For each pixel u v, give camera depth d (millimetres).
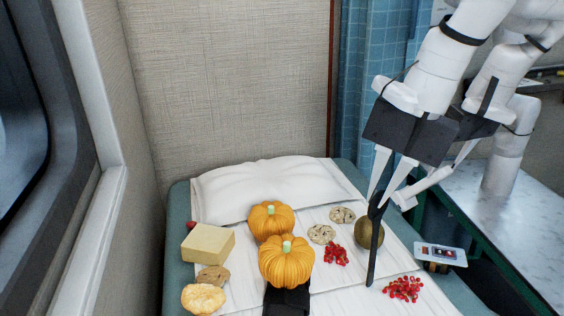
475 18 436
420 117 521
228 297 731
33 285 342
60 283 406
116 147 625
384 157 597
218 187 990
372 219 647
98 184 601
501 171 1131
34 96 498
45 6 473
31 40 478
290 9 1177
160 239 1209
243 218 938
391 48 1153
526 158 1910
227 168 1066
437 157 544
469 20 439
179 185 1141
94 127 600
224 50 1185
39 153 498
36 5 462
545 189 1191
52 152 515
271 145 1388
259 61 1230
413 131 544
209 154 1342
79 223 503
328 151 1459
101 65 755
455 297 711
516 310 1231
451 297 711
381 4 1074
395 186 610
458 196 1173
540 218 1056
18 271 323
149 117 1225
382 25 1103
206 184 1018
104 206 523
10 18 456
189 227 920
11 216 391
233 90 1254
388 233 888
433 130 531
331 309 694
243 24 1163
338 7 1310
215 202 944
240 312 697
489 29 451
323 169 1067
